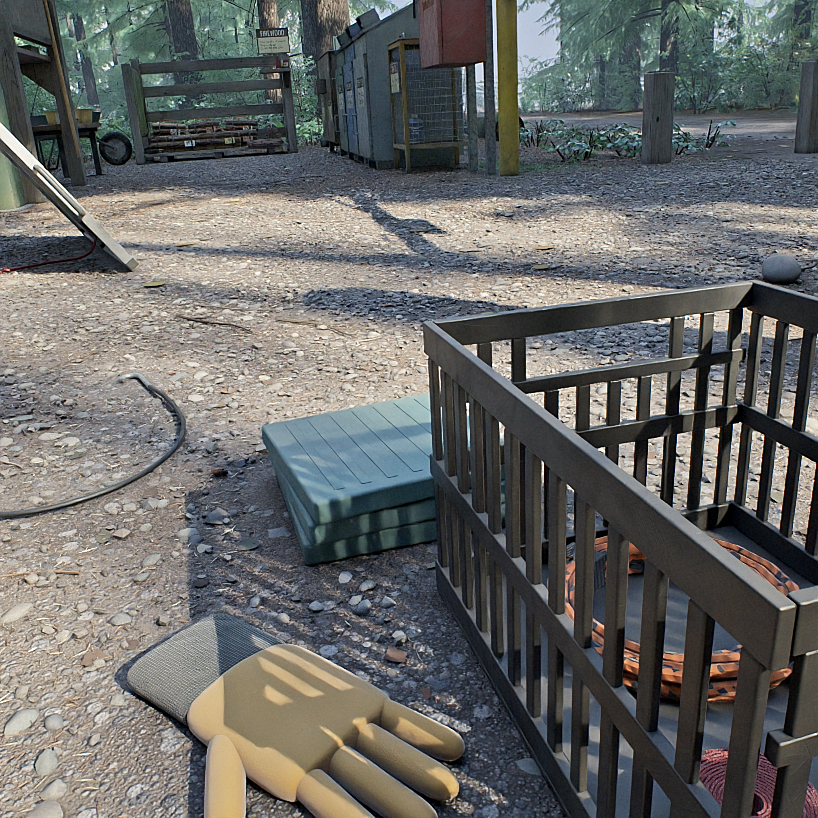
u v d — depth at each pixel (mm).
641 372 671
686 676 311
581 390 662
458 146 5155
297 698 540
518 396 444
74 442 1077
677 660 539
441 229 2746
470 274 1997
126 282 2171
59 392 1297
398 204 3559
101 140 8888
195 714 538
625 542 351
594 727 522
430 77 5518
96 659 630
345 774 486
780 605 251
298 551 772
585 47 26750
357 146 6270
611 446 688
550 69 29402
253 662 576
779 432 668
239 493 905
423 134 5301
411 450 801
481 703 560
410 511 750
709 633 296
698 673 303
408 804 459
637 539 332
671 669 528
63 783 512
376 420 884
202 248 2669
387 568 736
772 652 256
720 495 740
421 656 617
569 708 540
